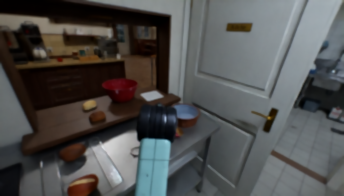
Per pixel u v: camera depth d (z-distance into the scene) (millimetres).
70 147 749
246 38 964
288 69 832
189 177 1396
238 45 1014
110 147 853
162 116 342
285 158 2007
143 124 329
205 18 1160
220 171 1460
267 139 1022
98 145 839
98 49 3145
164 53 1296
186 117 1191
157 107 362
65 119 946
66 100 2779
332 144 2349
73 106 1104
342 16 3063
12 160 732
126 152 826
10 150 767
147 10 1007
